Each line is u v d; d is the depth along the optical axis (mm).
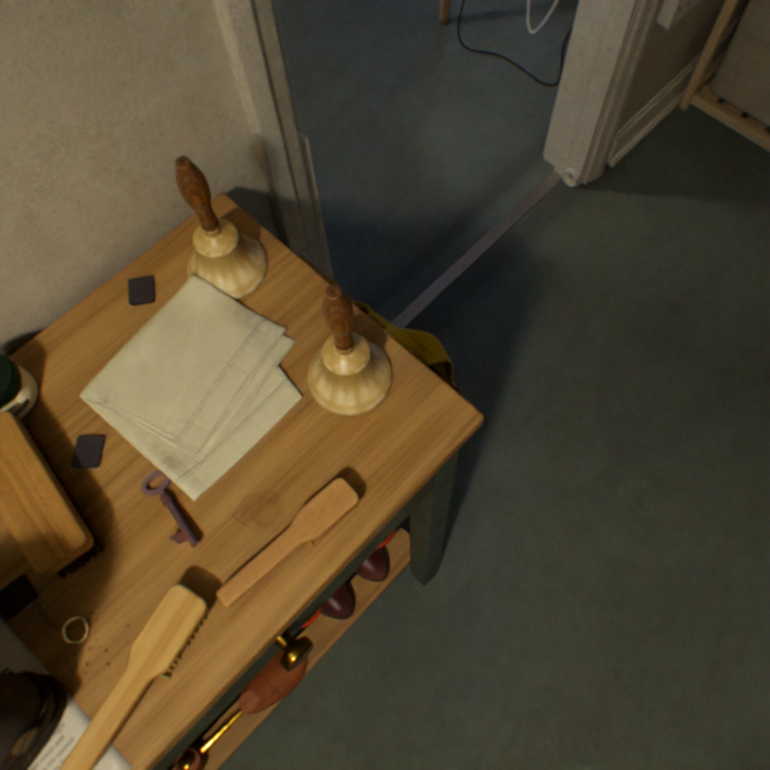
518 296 1712
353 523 647
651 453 1553
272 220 937
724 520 1493
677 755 1328
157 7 617
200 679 599
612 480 1531
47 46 568
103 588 630
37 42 560
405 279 1738
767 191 1812
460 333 1677
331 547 639
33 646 613
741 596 1434
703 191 1817
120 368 700
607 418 1586
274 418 683
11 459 634
